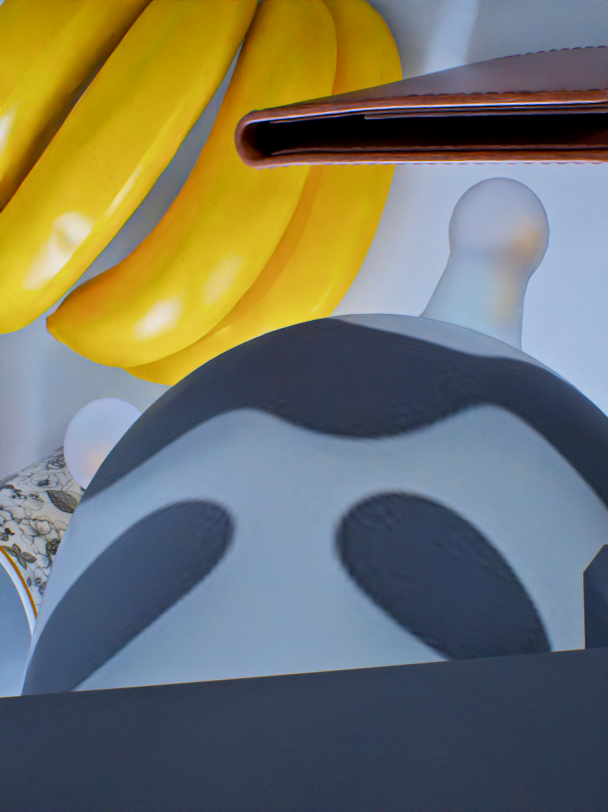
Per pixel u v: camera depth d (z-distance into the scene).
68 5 0.456
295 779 0.052
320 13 0.468
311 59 0.461
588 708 0.056
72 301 0.520
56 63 0.465
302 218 0.489
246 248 0.471
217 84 0.463
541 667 0.059
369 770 0.052
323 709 0.057
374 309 0.524
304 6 0.464
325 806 0.050
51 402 0.615
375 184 0.484
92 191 0.465
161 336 0.495
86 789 0.053
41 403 0.618
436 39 0.487
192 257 0.471
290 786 0.052
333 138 0.388
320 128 0.408
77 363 0.602
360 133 0.393
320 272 0.494
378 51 0.477
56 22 0.458
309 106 0.363
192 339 0.499
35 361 0.614
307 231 0.489
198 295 0.479
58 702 0.060
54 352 0.607
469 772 0.052
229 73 0.532
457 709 0.056
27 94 0.471
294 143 0.395
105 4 0.457
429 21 0.487
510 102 0.336
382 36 0.480
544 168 0.479
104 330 0.503
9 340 0.619
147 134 0.456
